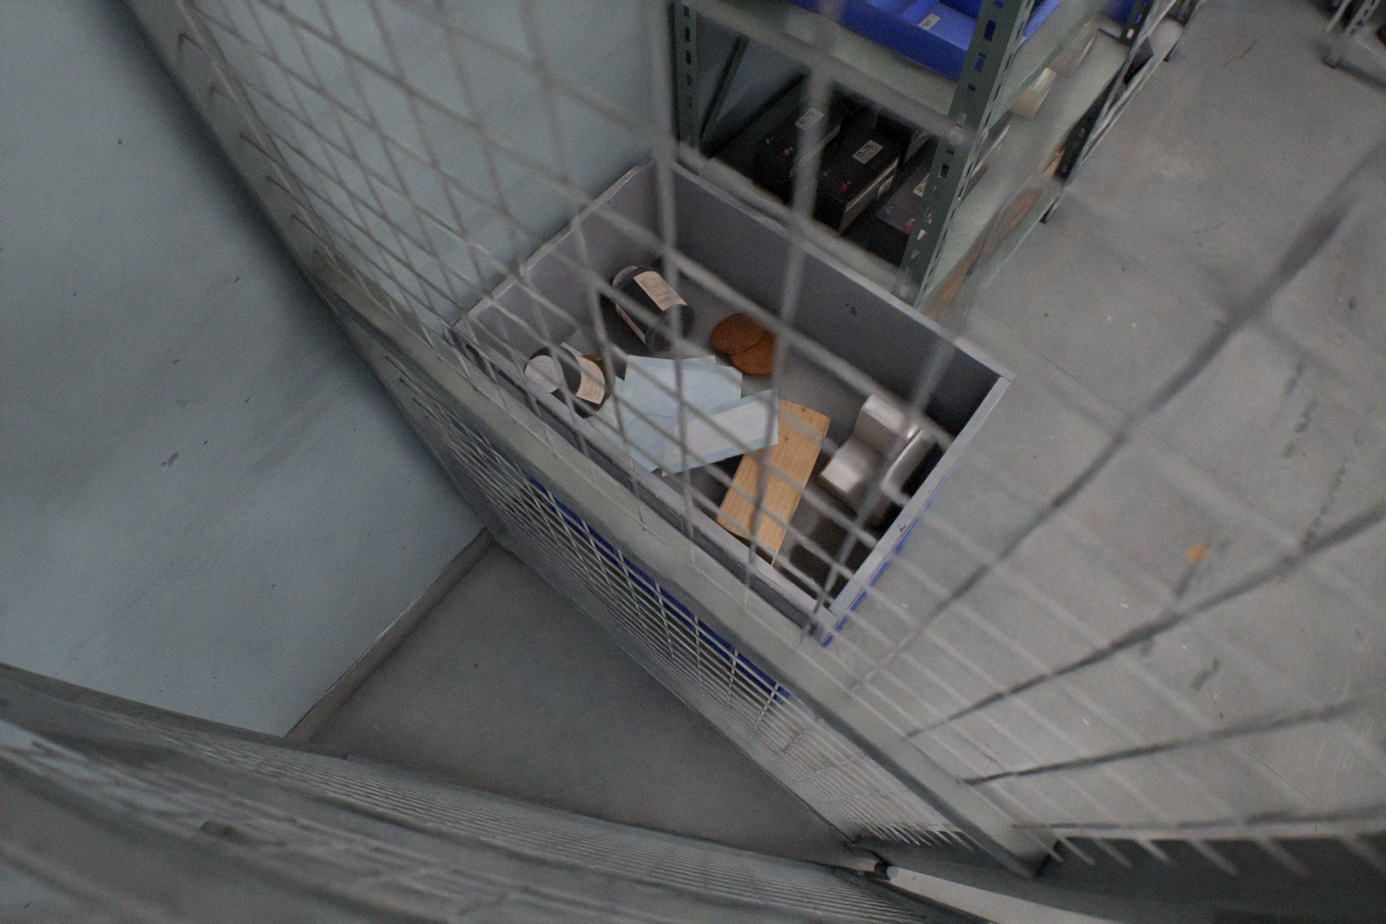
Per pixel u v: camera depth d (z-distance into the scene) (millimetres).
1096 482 1554
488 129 861
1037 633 1428
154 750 443
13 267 516
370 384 963
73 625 764
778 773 1237
